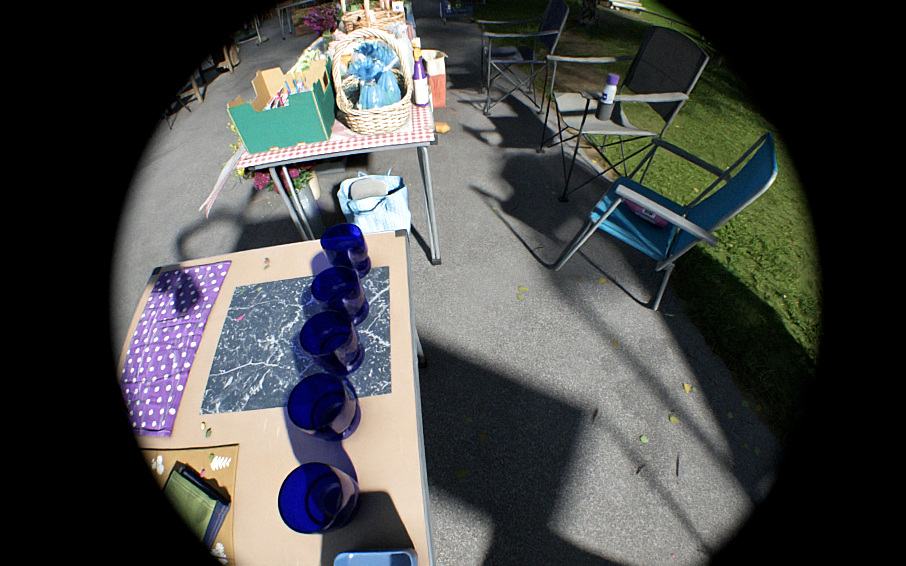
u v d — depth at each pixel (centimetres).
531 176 209.4
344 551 35.1
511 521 96.9
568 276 157.4
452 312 145.2
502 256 165.9
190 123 300.2
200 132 279.0
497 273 159.0
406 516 41.4
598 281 155.3
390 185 160.7
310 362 55.2
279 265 69.3
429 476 105.4
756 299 147.9
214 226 185.9
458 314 144.5
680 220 99.2
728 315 142.4
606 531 93.9
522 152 228.2
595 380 125.2
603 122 184.1
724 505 94.7
